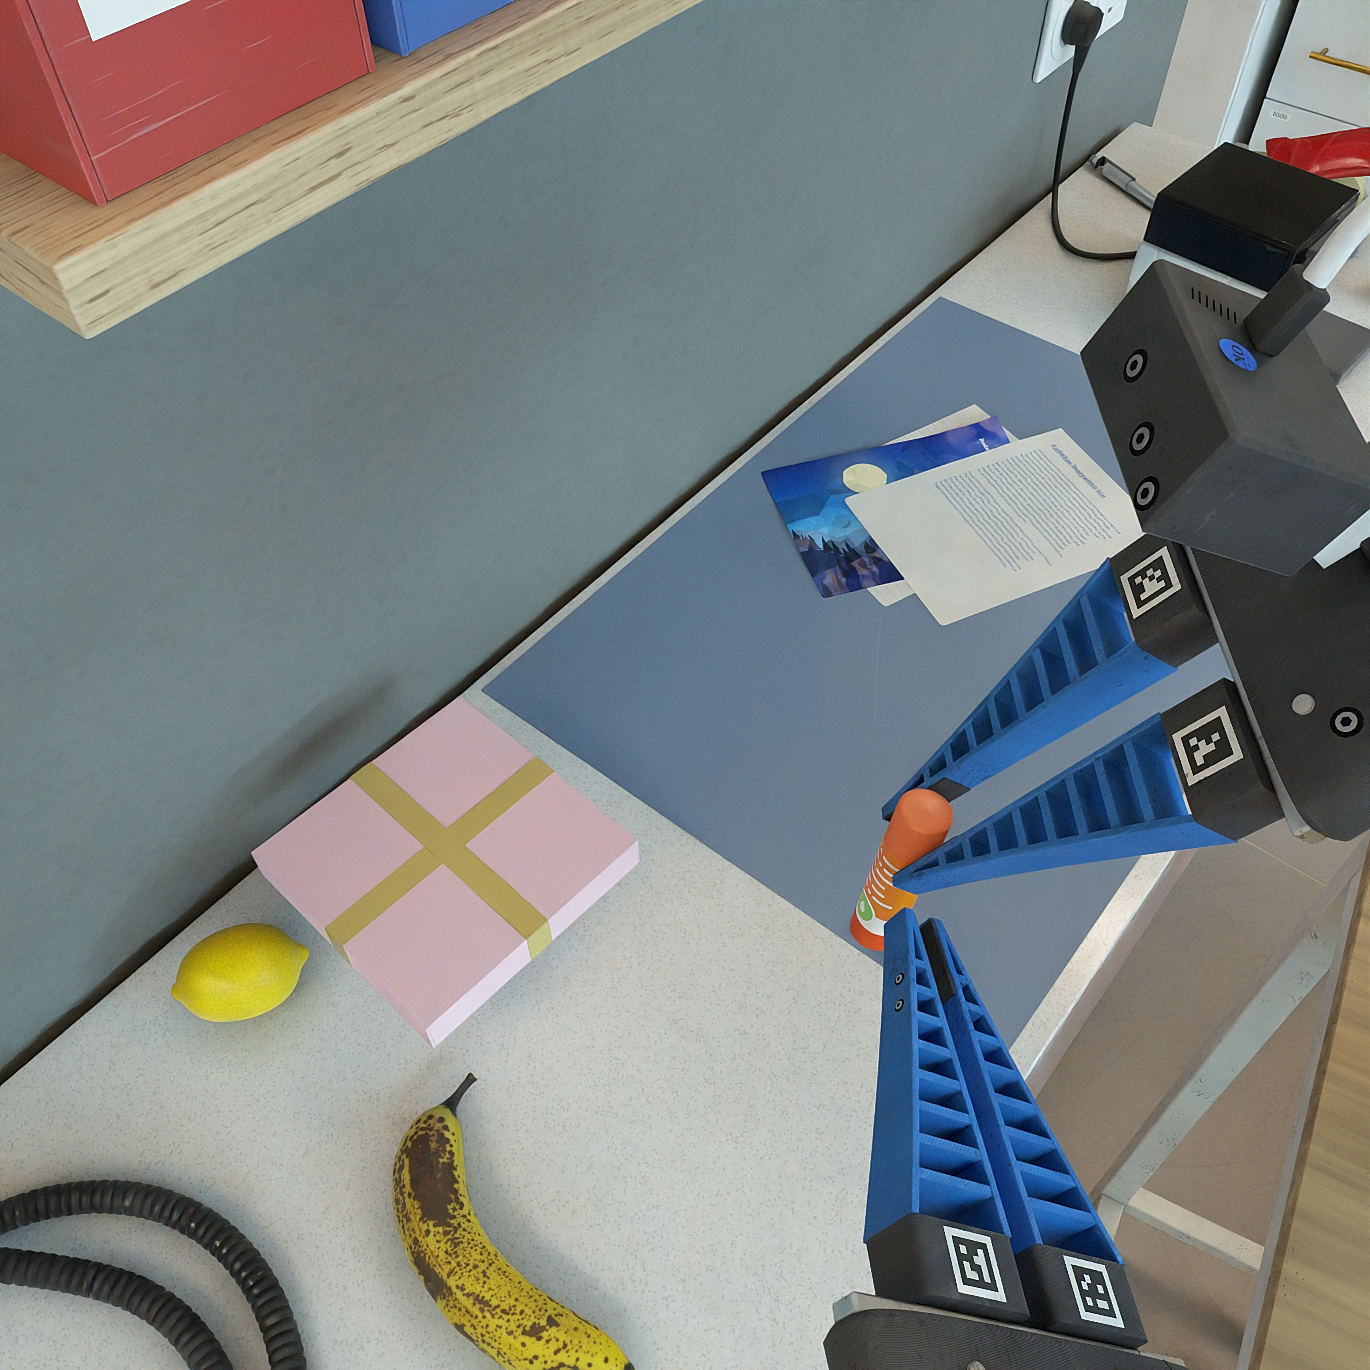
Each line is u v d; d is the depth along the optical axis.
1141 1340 0.367
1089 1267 0.373
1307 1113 0.734
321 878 0.699
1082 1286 0.366
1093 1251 0.390
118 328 0.549
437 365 0.720
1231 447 0.268
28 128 0.317
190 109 0.326
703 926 0.768
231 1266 0.634
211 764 0.736
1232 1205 1.524
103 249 0.311
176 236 0.325
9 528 0.556
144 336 0.561
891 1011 0.421
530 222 0.722
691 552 0.970
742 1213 0.662
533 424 0.819
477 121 0.386
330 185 0.355
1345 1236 0.679
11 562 0.565
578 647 0.911
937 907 0.774
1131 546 0.413
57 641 0.606
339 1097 0.704
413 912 0.685
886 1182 0.366
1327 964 0.941
